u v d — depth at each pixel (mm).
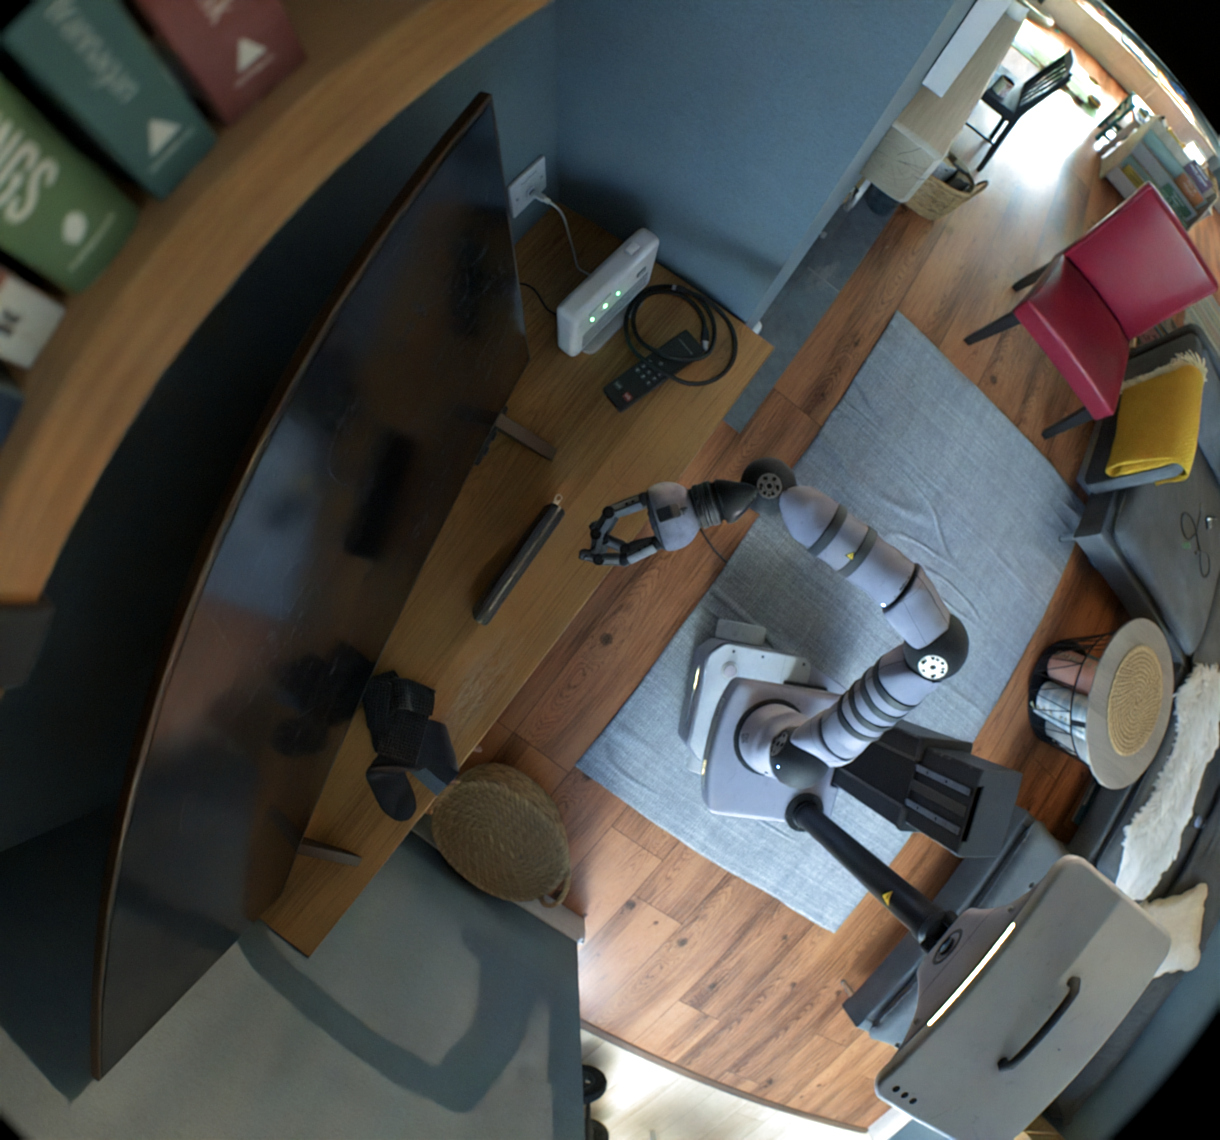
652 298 978
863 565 732
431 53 147
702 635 1880
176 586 755
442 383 598
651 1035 1834
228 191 129
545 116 732
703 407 971
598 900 1855
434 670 955
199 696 390
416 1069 832
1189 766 1429
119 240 120
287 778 678
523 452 968
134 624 702
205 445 634
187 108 105
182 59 91
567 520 964
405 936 1215
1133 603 1677
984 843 731
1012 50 2016
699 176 712
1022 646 1879
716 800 1206
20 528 132
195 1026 610
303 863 942
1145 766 1424
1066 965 368
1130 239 1204
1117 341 1481
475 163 396
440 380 588
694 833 1857
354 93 138
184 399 549
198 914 522
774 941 1849
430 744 947
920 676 756
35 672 532
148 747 340
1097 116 2008
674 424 970
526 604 959
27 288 104
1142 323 1400
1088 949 363
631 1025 1836
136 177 111
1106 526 1603
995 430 1910
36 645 157
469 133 359
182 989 527
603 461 967
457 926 1394
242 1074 586
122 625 674
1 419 116
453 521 964
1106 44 1769
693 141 652
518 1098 895
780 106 509
